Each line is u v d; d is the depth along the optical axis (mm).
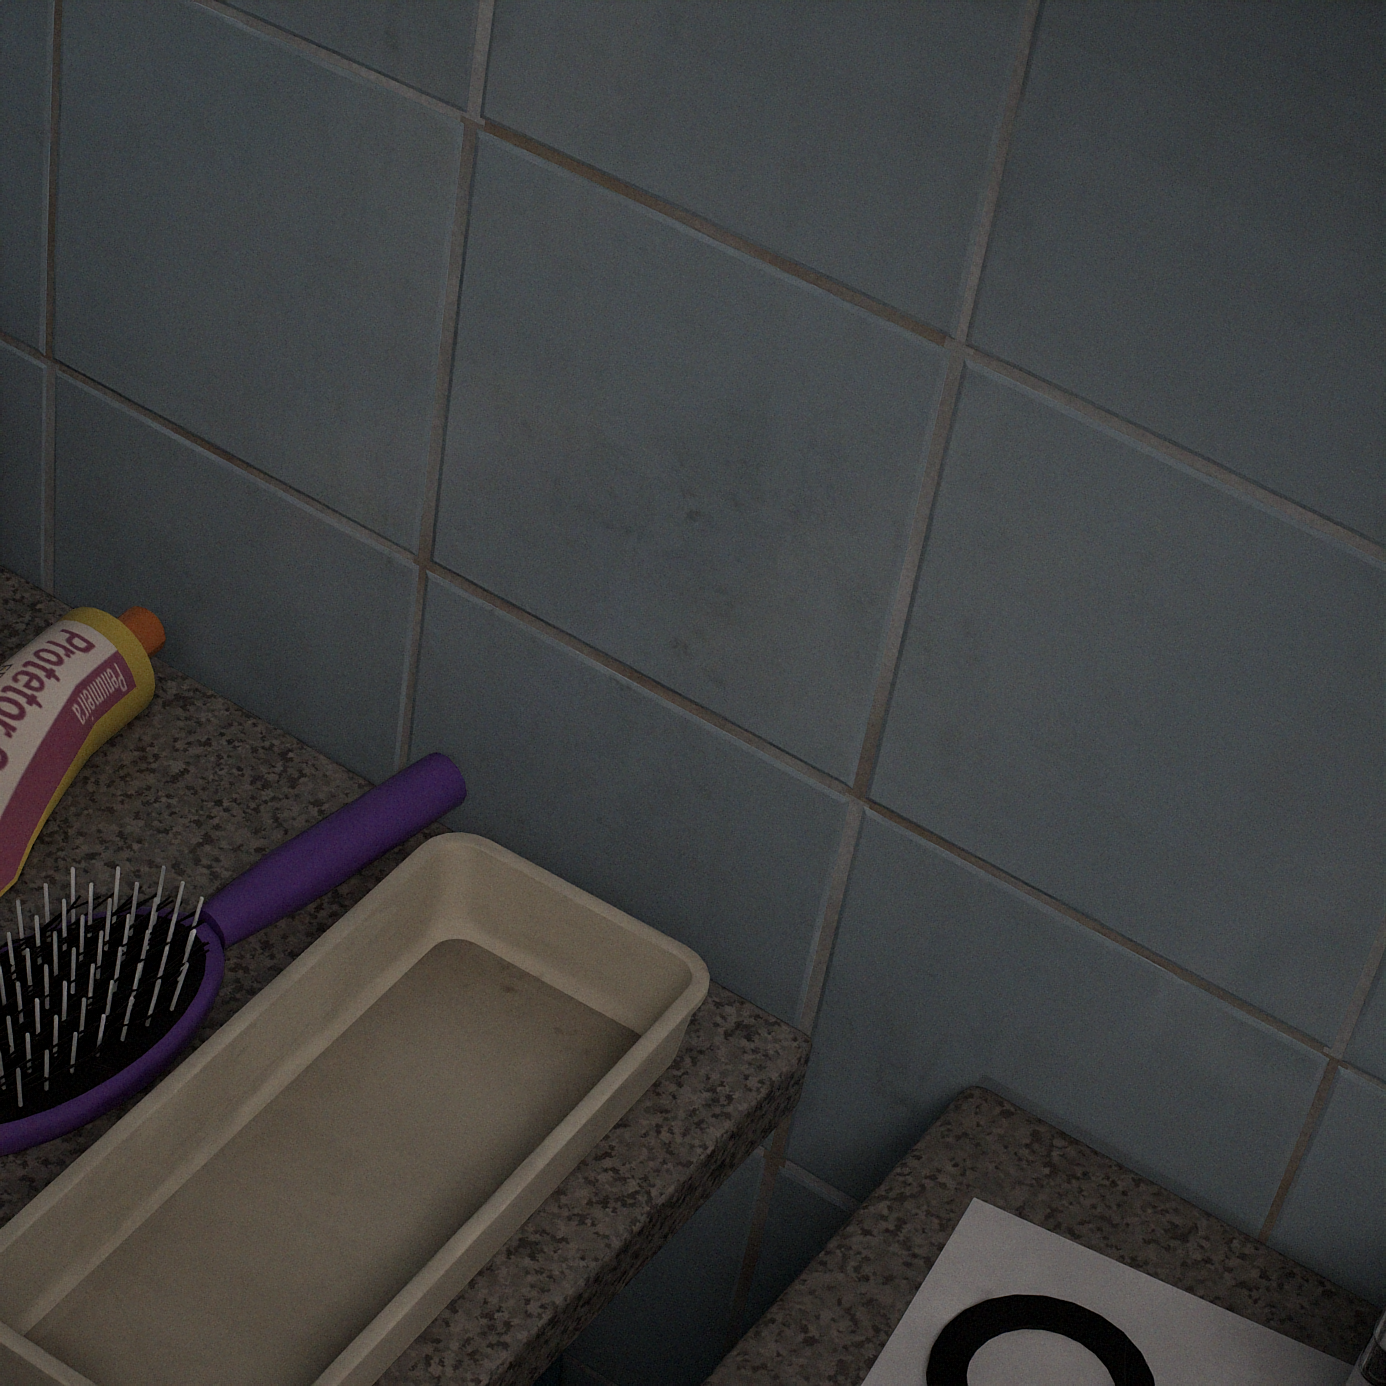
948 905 876
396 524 927
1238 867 810
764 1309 1014
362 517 934
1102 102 718
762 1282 1007
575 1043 882
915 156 757
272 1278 803
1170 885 826
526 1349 807
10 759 908
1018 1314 827
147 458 978
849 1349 815
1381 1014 805
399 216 864
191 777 947
